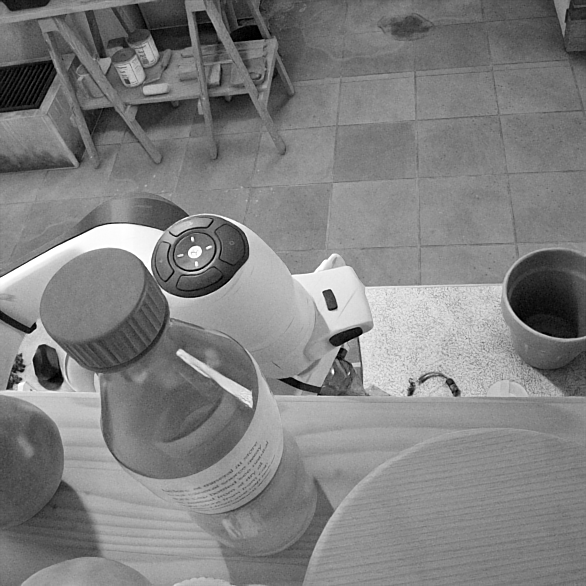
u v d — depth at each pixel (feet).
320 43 9.411
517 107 7.896
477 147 7.622
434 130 7.916
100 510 1.166
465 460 0.516
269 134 8.427
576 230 6.681
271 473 0.833
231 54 6.887
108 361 0.564
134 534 1.128
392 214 7.257
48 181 8.726
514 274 2.620
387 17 9.502
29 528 1.169
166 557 1.095
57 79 8.387
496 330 2.906
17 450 1.034
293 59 9.298
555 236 6.685
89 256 0.586
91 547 1.128
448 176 7.442
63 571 0.892
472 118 7.922
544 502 0.485
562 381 2.708
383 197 7.429
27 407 1.107
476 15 9.148
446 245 6.880
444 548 0.480
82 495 1.189
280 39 9.660
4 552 1.150
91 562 0.918
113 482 1.193
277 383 1.966
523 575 0.458
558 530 0.472
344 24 9.589
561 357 2.559
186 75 7.746
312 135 8.263
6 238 8.218
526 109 7.848
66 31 6.818
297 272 7.027
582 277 2.624
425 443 0.531
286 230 7.405
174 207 1.771
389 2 9.727
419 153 7.733
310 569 0.490
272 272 1.512
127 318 0.538
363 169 7.745
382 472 0.523
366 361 2.937
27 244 8.076
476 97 8.133
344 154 7.954
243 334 1.541
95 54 8.343
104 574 0.891
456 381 2.800
